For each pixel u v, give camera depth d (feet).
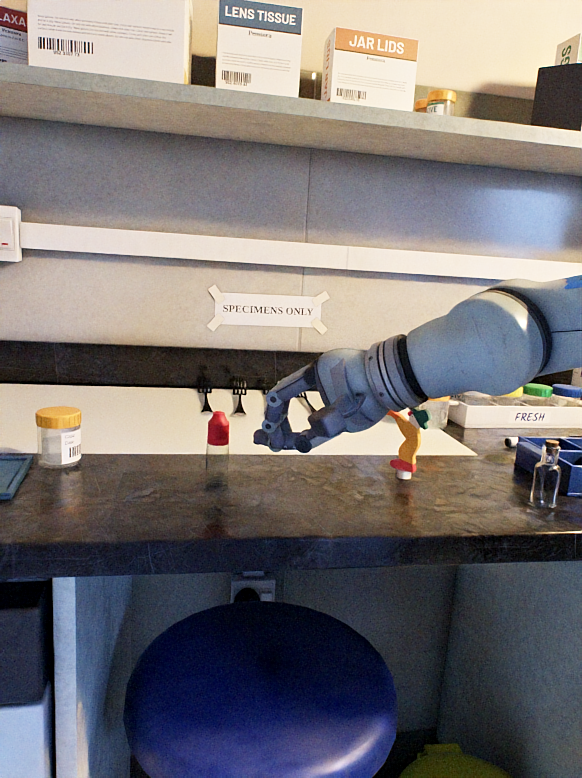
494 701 3.445
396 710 2.147
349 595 3.870
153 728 1.932
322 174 3.293
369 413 1.560
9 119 2.966
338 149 3.232
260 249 3.255
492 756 3.450
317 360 1.606
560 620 2.865
